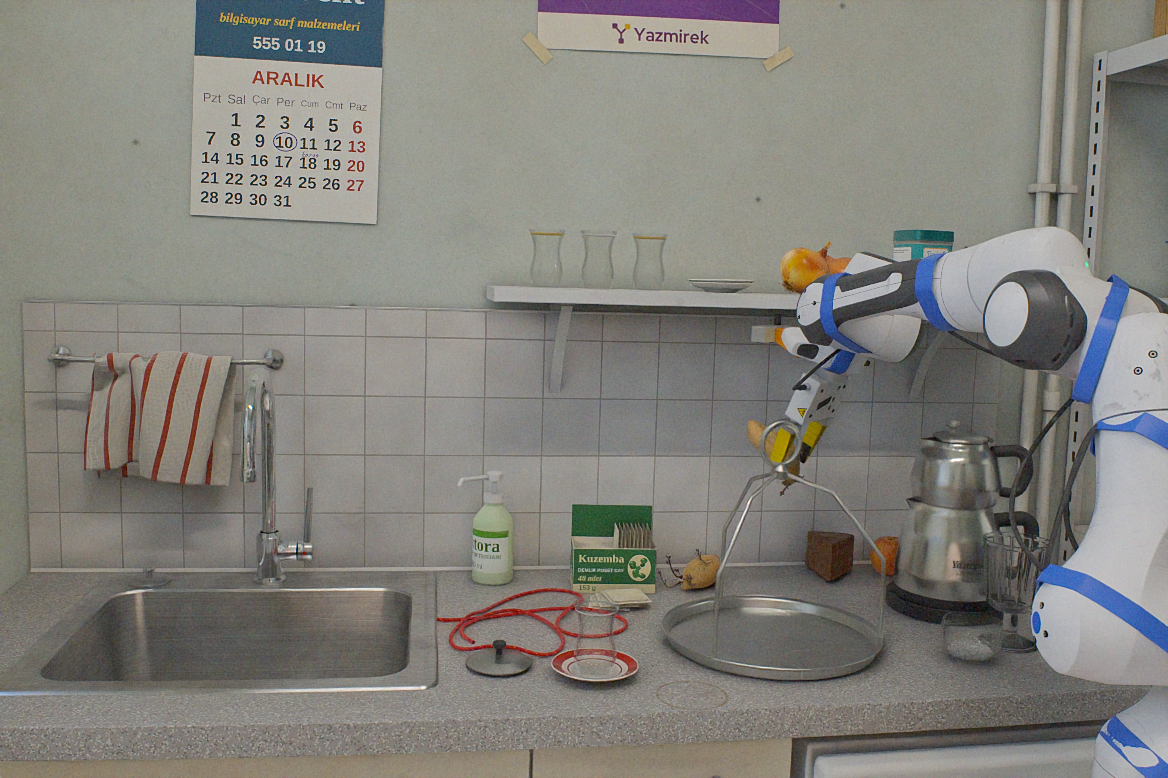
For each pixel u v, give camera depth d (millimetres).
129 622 1585
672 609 1535
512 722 1186
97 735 1116
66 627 1413
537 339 1759
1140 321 975
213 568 1718
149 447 1588
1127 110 1887
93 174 1632
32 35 1595
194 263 1670
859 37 1795
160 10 1620
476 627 1490
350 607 1644
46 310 1635
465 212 1727
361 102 1679
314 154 1676
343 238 1702
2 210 1616
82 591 1582
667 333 1791
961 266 1224
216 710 1173
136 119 1633
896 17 1802
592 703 1233
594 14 1720
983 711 1276
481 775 1229
